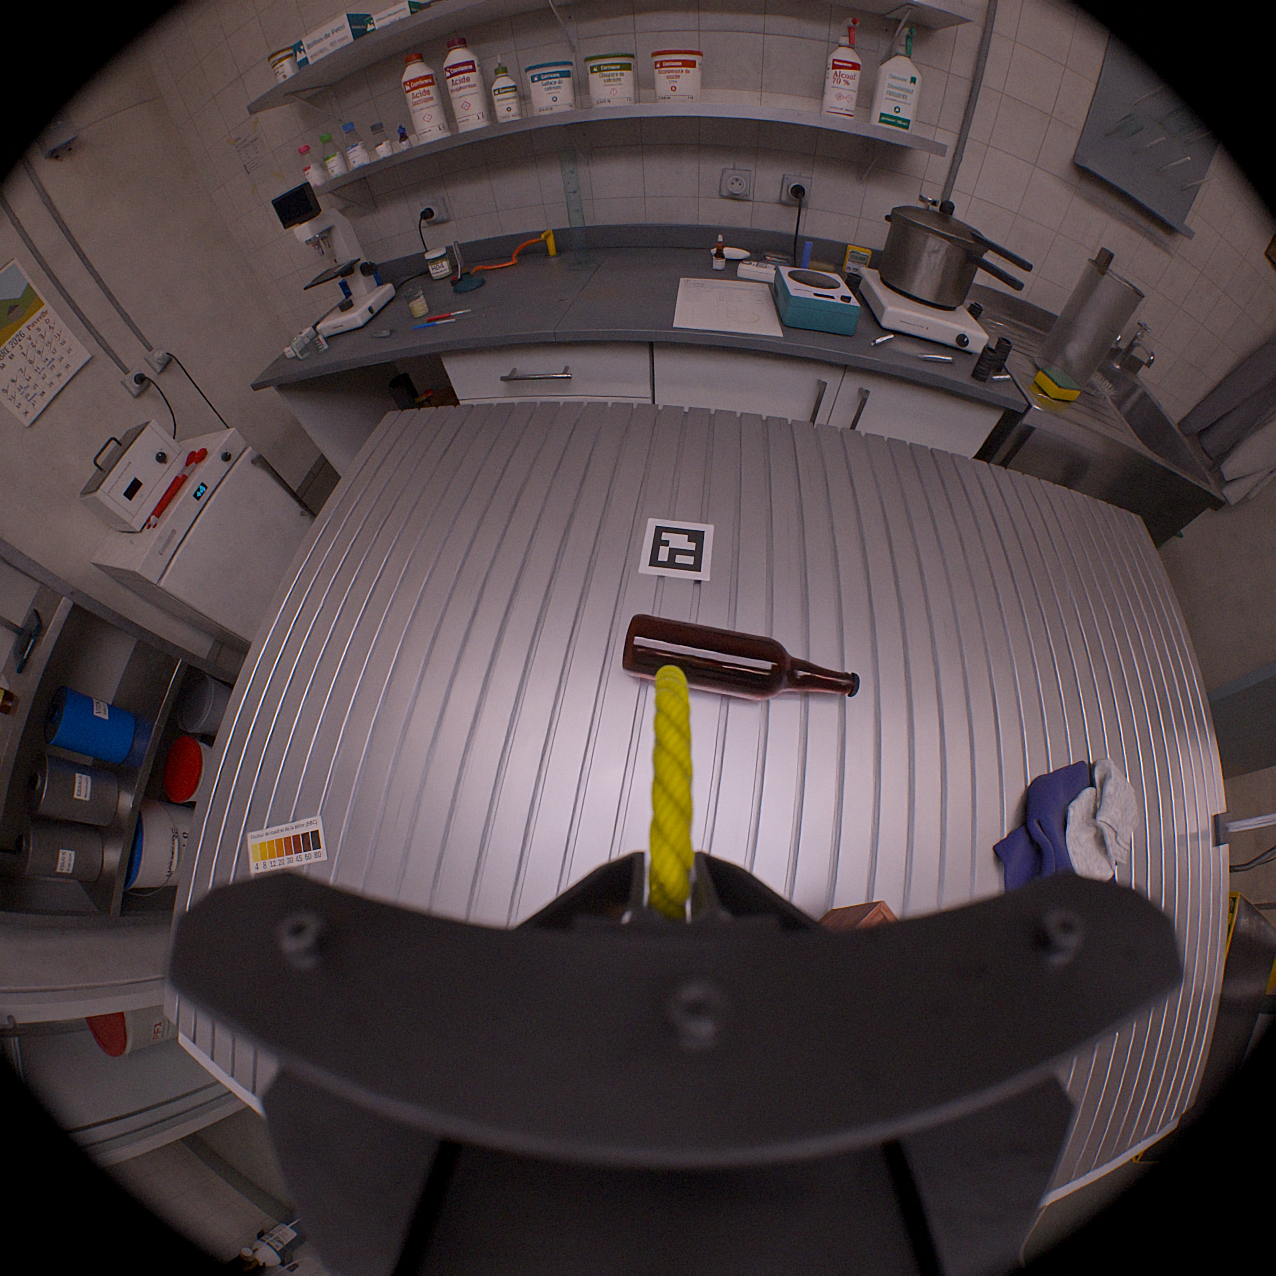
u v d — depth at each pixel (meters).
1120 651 0.444
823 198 0.729
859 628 0.510
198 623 1.015
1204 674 0.937
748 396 0.819
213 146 0.494
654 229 0.900
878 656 0.491
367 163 0.635
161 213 0.525
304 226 0.612
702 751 0.459
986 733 0.428
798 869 0.390
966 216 0.624
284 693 0.525
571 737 0.477
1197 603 1.009
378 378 1.349
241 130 0.486
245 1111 0.581
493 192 0.834
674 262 0.874
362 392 1.289
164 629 1.006
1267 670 0.348
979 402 0.651
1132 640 0.448
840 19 0.303
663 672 0.144
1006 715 0.434
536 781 0.457
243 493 0.916
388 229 0.920
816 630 0.514
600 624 0.539
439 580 0.590
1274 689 0.339
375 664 0.536
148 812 0.751
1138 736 0.379
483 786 0.456
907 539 0.568
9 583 0.436
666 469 0.654
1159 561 0.511
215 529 0.845
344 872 0.408
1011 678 0.455
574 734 0.478
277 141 0.565
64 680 0.626
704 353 0.747
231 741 0.497
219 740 0.492
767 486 0.642
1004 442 0.693
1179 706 0.379
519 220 0.917
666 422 0.709
